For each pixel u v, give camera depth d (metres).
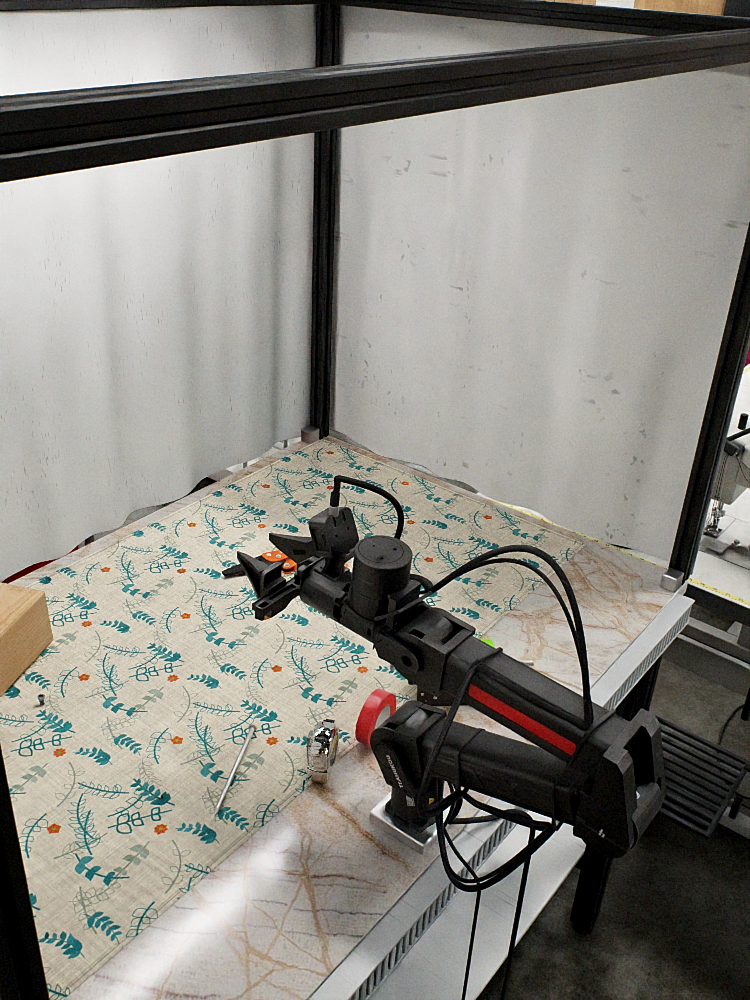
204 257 1.683
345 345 1.976
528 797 0.999
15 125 0.413
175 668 1.390
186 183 1.587
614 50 0.811
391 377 1.906
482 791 1.039
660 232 1.477
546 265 1.617
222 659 1.412
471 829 1.167
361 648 1.449
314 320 1.926
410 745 1.077
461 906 1.844
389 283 1.824
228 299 1.760
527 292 1.652
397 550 1.039
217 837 1.135
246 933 1.029
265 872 1.097
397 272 1.805
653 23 1.340
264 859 1.112
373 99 0.600
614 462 1.670
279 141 1.722
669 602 1.596
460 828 1.164
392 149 1.715
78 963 0.989
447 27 1.572
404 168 1.714
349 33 1.694
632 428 1.628
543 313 1.655
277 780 1.215
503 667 0.991
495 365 1.748
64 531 1.610
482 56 0.697
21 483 1.527
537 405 1.733
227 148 1.635
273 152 1.713
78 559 1.619
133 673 1.377
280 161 1.743
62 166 0.437
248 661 1.411
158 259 1.580
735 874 2.227
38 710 1.303
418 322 1.829
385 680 1.389
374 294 1.862
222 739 1.272
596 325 1.591
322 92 0.553
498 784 1.019
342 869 1.105
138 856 1.106
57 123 0.428
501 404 1.766
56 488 1.566
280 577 1.101
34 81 1.317
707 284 1.470
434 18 1.581
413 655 1.011
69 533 1.624
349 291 1.915
